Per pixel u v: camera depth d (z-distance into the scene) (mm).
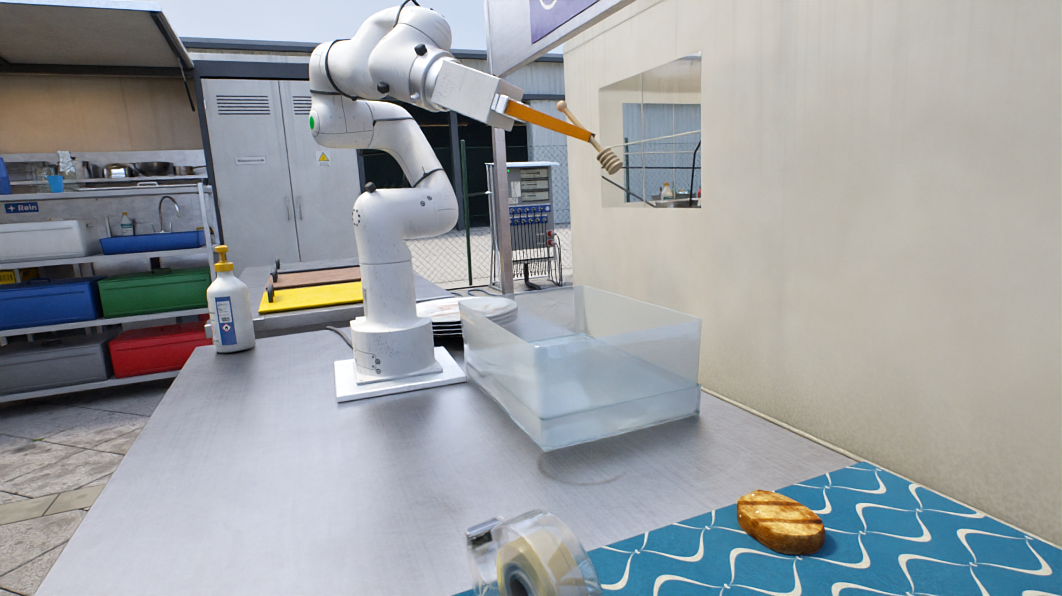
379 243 849
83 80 5250
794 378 2480
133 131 5451
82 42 4130
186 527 512
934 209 1845
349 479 585
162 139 5551
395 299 869
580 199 4117
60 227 3312
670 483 545
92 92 5288
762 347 2634
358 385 846
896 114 1927
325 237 5513
